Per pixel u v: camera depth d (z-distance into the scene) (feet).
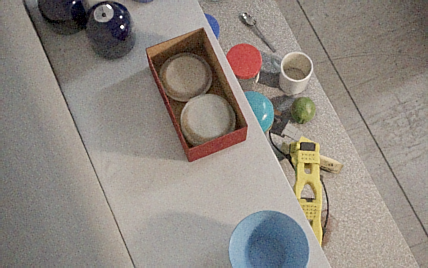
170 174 3.970
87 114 4.083
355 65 9.311
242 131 3.842
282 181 3.959
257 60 5.628
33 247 1.125
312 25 9.497
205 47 4.167
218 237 3.857
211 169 3.980
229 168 3.982
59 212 1.640
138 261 3.814
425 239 8.578
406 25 9.501
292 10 9.568
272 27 6.168
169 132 4.049
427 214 8.676
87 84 4.143
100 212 3.020
